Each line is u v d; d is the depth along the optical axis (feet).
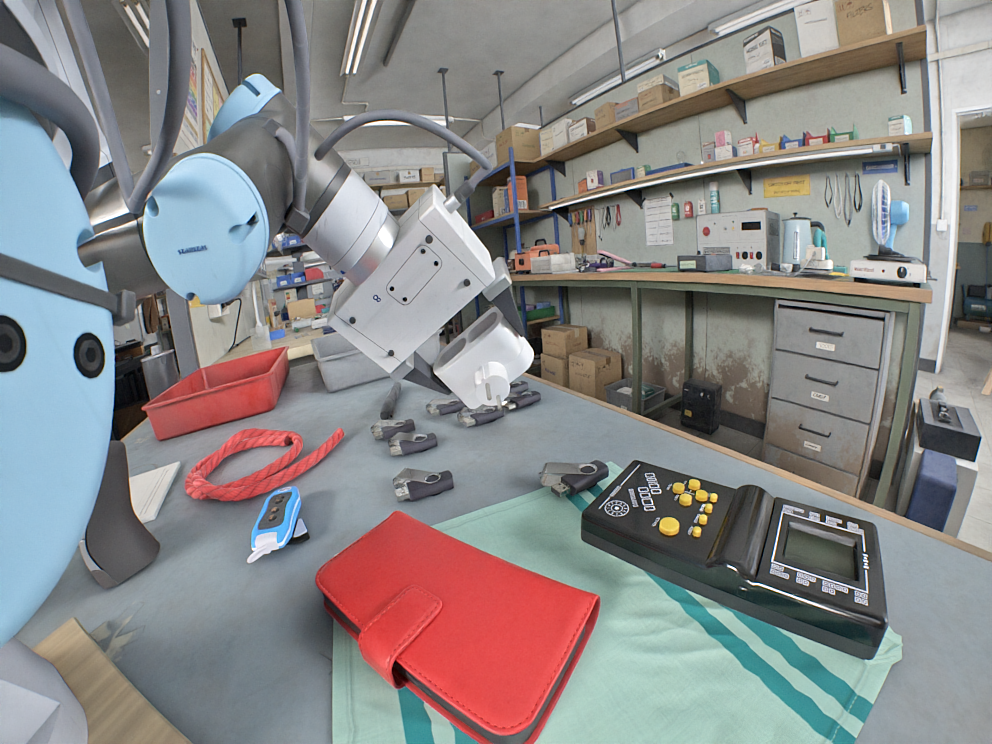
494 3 7.471
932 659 0.290
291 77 7.667
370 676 0.497
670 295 7.305
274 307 5.879
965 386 5.670
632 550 0.653
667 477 0.801
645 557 0.632
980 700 0.215
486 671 0.438
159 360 1.909
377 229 0.844
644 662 0.474
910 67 2.524
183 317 2.578
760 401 5.831
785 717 0.328
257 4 5.509
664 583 0.607
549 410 1.486
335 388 2.088
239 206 0.429
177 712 0.385
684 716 0.381
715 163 4.978
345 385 2.119
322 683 0.483
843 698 0.313
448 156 11.235
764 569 0.484
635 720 0.395
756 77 3.985
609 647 0.512
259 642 0.545
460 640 0.489
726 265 4.786
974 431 2.337
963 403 5.022
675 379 7.593
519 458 1.150
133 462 1.341
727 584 0.511
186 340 2.621
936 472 2.304
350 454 1.295
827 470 3.421
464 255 0.938
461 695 0.408
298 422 1.674
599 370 8.161
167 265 0.428
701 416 6.485
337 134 0.680
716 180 5.749
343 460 1.253
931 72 5.130
